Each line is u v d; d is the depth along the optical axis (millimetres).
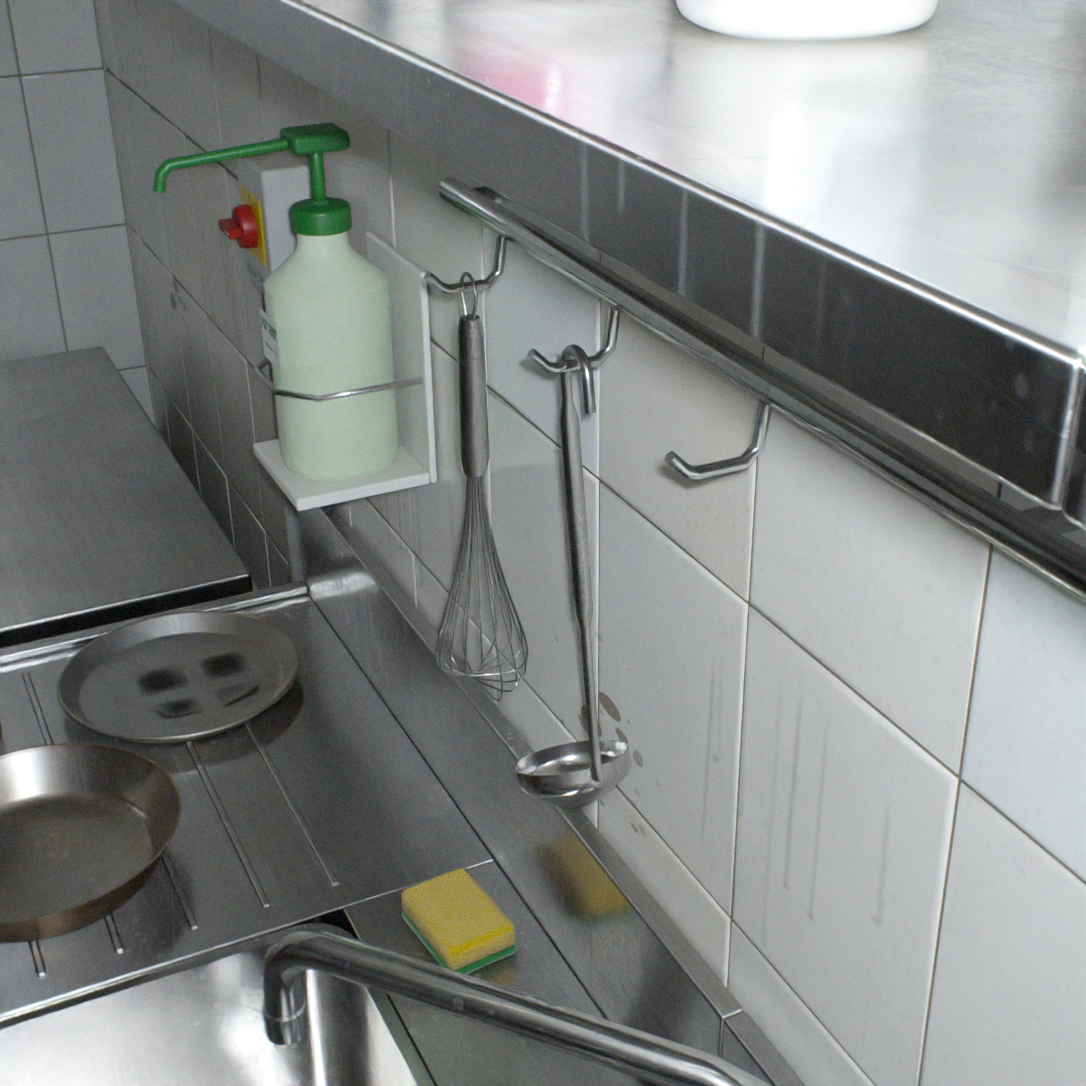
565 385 921
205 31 1856
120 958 1345
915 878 851
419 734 1594
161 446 2266
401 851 1465
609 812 1231
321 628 1830
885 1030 915
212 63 1861
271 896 1412
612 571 1127
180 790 1555
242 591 1931
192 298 2263
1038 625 713
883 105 425
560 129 414
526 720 1359
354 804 1530
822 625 882
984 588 746
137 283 2635
